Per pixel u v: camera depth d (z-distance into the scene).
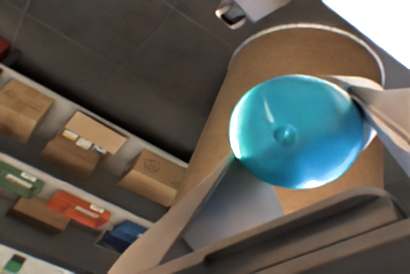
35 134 2.095
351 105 0.105
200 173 1.002
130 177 1.917
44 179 1.599
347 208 0.056
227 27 1.426
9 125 1.776
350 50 1.270
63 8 1.539
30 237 1.866
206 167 1.002
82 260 1.943
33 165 2.035
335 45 1.260
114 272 0.080
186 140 2.055
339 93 0.106
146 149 1.944
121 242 1.895
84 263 1.941
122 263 0.083
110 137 1.817
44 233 1.908
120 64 1.715
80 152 1.956
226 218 0.097
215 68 1.600
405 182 1.898
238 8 0.178
